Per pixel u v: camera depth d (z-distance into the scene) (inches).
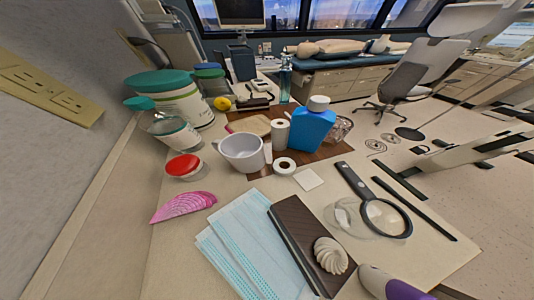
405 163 50.60
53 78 6.85
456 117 74.52
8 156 4.76
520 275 28.50
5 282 3.87
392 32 79.82
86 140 7.32
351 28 74.12
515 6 67.74
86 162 6.92
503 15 71.17
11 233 4.25
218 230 7.16
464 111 79.42
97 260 5.31
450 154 35.82
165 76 10.57
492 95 71.45
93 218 5.70
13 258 4.12
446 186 43.66
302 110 8.83
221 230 7.18
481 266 29.52
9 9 6.42
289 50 61.77
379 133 63.86
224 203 9.30
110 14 14.24
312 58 61.23
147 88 9.62
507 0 68.83
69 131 6.75
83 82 8.46
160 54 24.14
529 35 64.69
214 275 6.69
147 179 9.25
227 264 6.27
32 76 6.05
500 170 48.37
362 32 73.90
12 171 4.72
